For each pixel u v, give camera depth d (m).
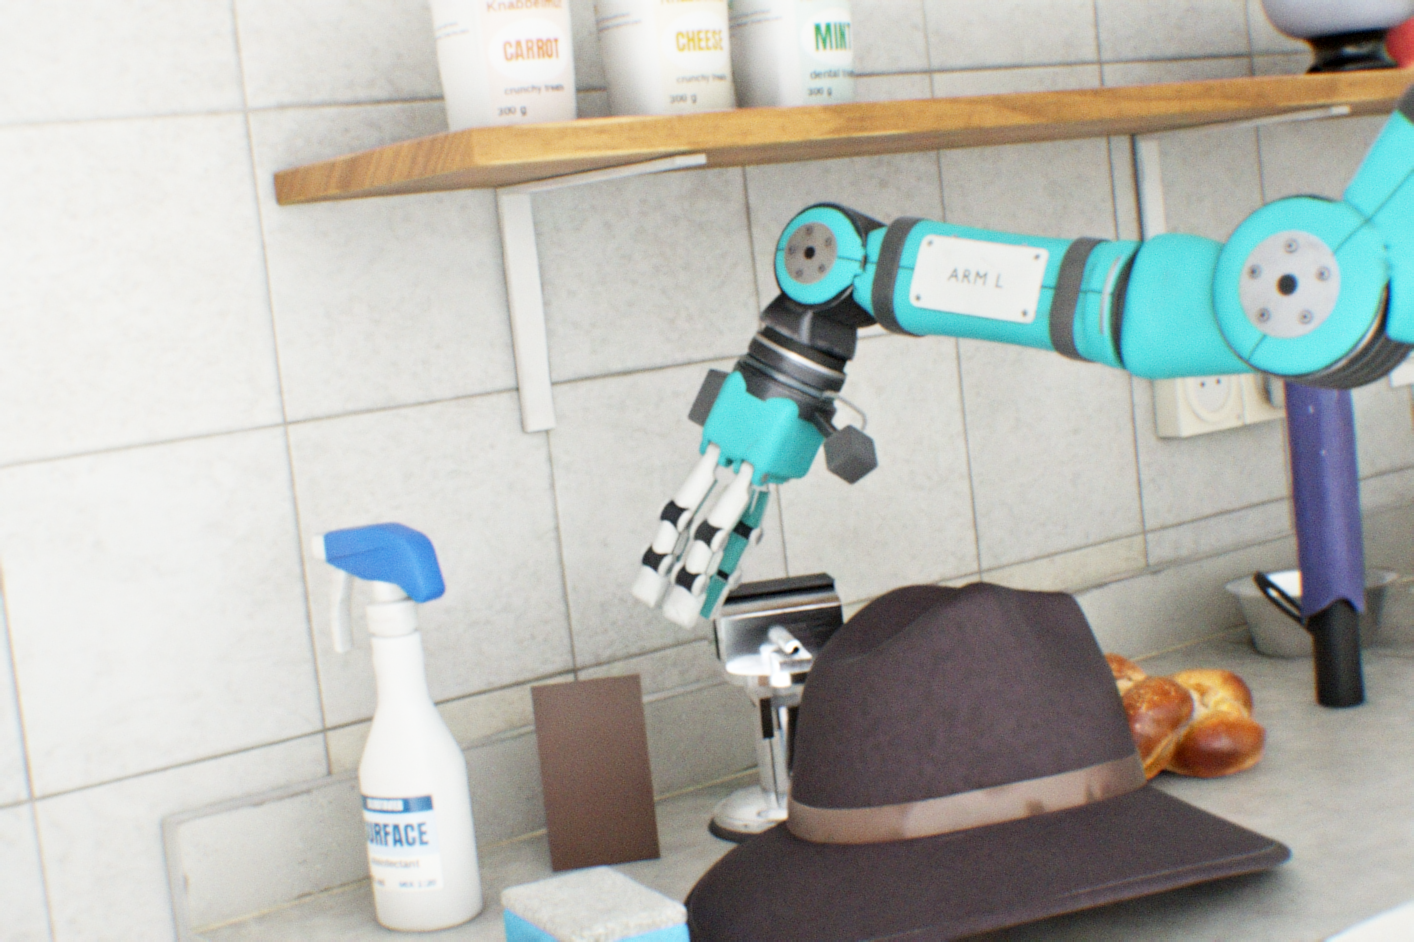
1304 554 1.626
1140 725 1.460
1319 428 1.601
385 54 1.480
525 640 1.552
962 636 1.203
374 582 1.332
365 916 1.378
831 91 1.478
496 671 1.538
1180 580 1.931
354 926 1.359
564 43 1.354
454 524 1.517
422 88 1.498
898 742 1.194
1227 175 1.993
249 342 1.424
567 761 1.425
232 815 1.399
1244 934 1.156
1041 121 1.497
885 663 1.209
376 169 1.319
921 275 1.301
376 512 1.481
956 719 1.190
